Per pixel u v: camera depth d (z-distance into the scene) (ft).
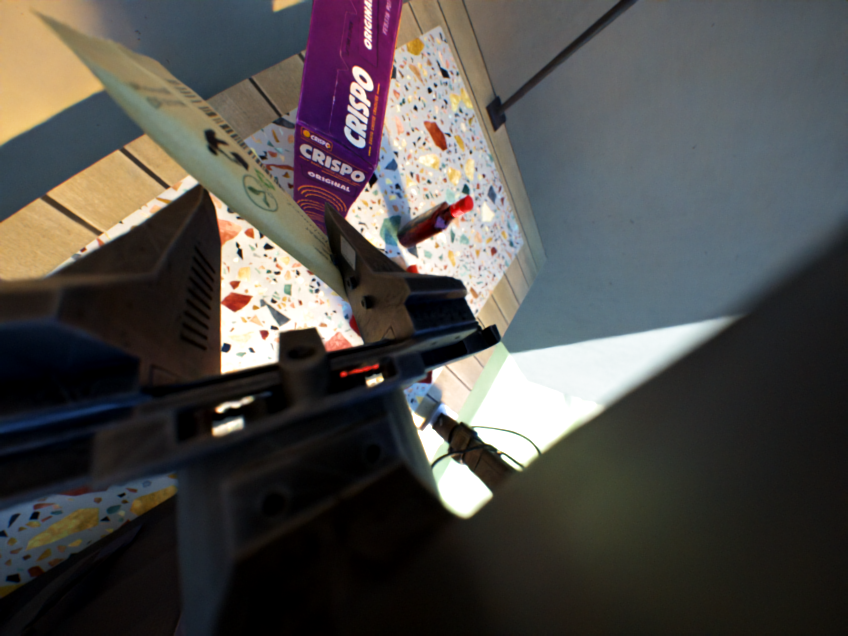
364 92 0.487
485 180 1.743
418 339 0.207
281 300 1.009
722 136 1.534
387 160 1.222
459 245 1.669
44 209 0.590
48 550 0.663
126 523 0.781
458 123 1.492
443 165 1.466
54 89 0.608
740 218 1.807
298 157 0.526
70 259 0.632
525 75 1.897
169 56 0.783
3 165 0.635
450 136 1.466
